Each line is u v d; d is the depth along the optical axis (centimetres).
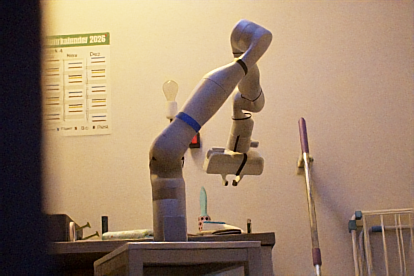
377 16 354.4
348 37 352.3
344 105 345.9
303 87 347.6
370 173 339.7
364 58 350.3
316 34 352.6
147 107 346.1
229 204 337.2
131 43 352.1
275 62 350.0
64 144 342.9
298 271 331.3
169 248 218.4
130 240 281.2
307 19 354.1
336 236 334.2
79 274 329.0
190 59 350.5
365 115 344.9
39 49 20.3
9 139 19.3
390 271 331.0
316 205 337.0
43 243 19.3
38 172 19.6
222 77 250.1
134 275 214.0
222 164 291.1
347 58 350.3
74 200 337.8
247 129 286.6
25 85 19.9
